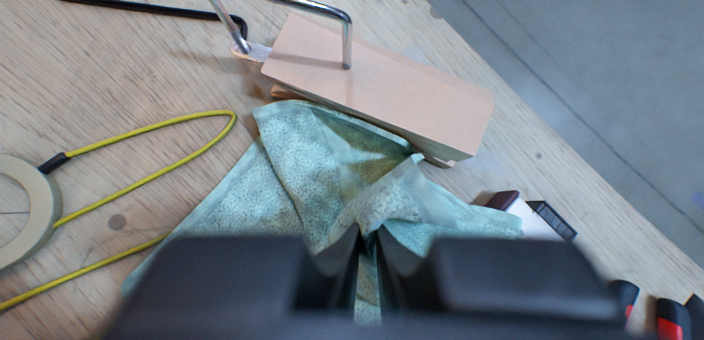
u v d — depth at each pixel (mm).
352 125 236
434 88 210
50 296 226
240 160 247
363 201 147
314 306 52
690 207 1303
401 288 74
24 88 242
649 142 1324
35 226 223
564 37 1348
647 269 278
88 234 233
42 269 227
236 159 251
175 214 241
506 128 282
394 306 81
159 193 242
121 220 236
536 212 247
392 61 215
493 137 279
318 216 226
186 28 261
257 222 228
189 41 260
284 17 272
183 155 247
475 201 269
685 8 1426
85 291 228
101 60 250
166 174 244
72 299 227
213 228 233
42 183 227
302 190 222
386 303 104
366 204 143
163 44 257
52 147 238
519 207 244
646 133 1328
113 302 229
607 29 1375
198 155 246
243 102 258
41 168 229
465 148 202
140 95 250
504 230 229
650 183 1300
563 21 1358
